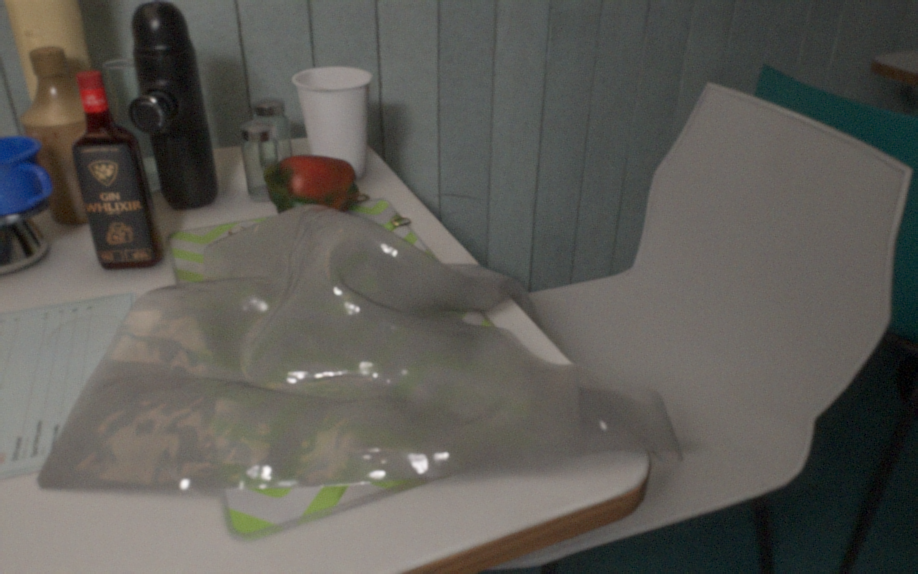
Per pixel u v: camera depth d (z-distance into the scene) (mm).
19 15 721
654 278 1115
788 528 1350
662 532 1342
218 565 400
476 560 421
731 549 1310
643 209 1432
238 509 431
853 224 810
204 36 946
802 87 1002
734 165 980
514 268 1361
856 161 809
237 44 968
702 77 1337
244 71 989
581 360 1042
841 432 1572
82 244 720
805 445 835
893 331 1059
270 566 400
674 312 1080
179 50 706
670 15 1242
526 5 1119
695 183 1041
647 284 1123
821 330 858
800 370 882
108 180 629
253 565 401
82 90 598
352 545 412
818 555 1297
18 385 530
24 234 672
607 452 476
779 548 1311
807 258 880
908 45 1540
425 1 1049
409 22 1053
